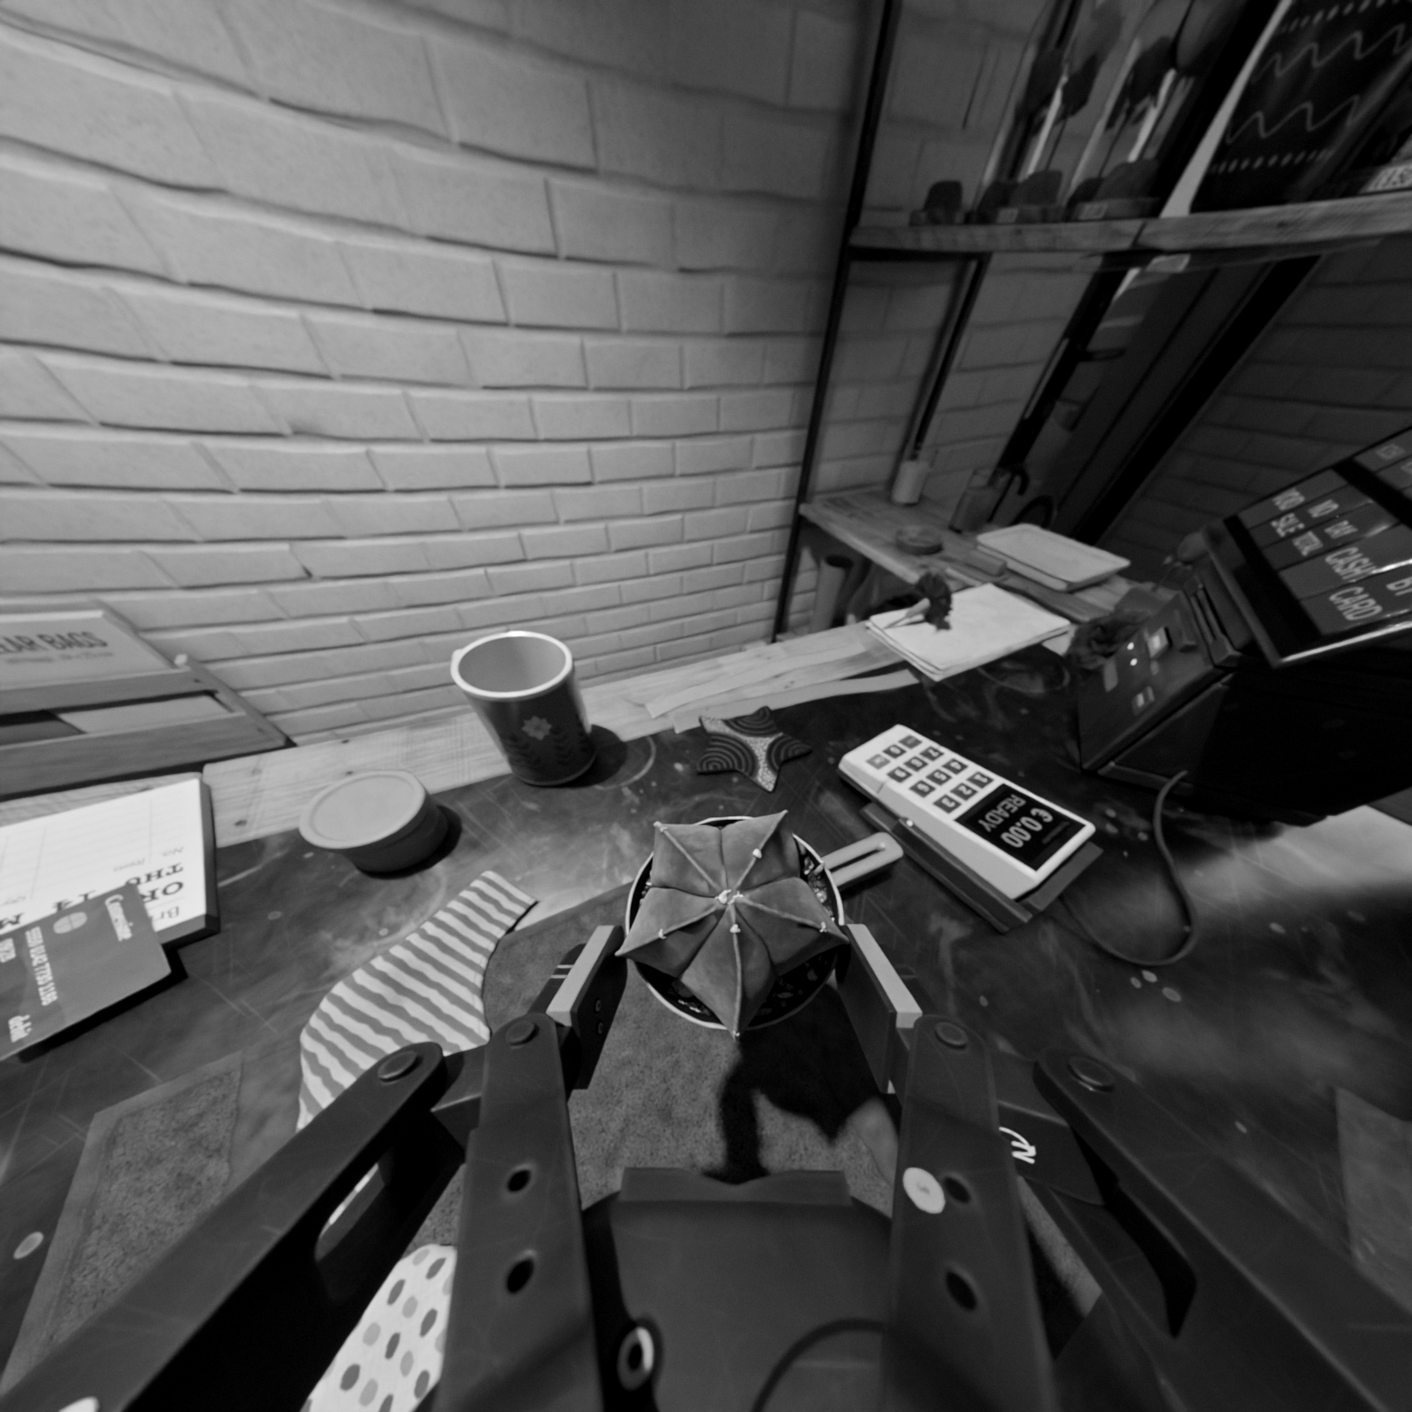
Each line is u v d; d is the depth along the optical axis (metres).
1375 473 0.301
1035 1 0.762
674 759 0.372
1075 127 0.884
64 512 0.684
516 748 0.305
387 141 0.587
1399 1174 0.226
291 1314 0.053
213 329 0.622
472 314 0.689
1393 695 0.277
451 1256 0.174
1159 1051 0.249
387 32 0.551
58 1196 0.198
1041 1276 0.189
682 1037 0.232
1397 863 0.339
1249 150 0.522
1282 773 0.325
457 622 0.973
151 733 0.868
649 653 1.255
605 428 0.843
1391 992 0.279
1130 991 0.268
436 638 0.982
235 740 0.929
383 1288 0.170
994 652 0.494
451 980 0.243
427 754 0.360
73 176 0.542
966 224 0.744
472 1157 0.052
